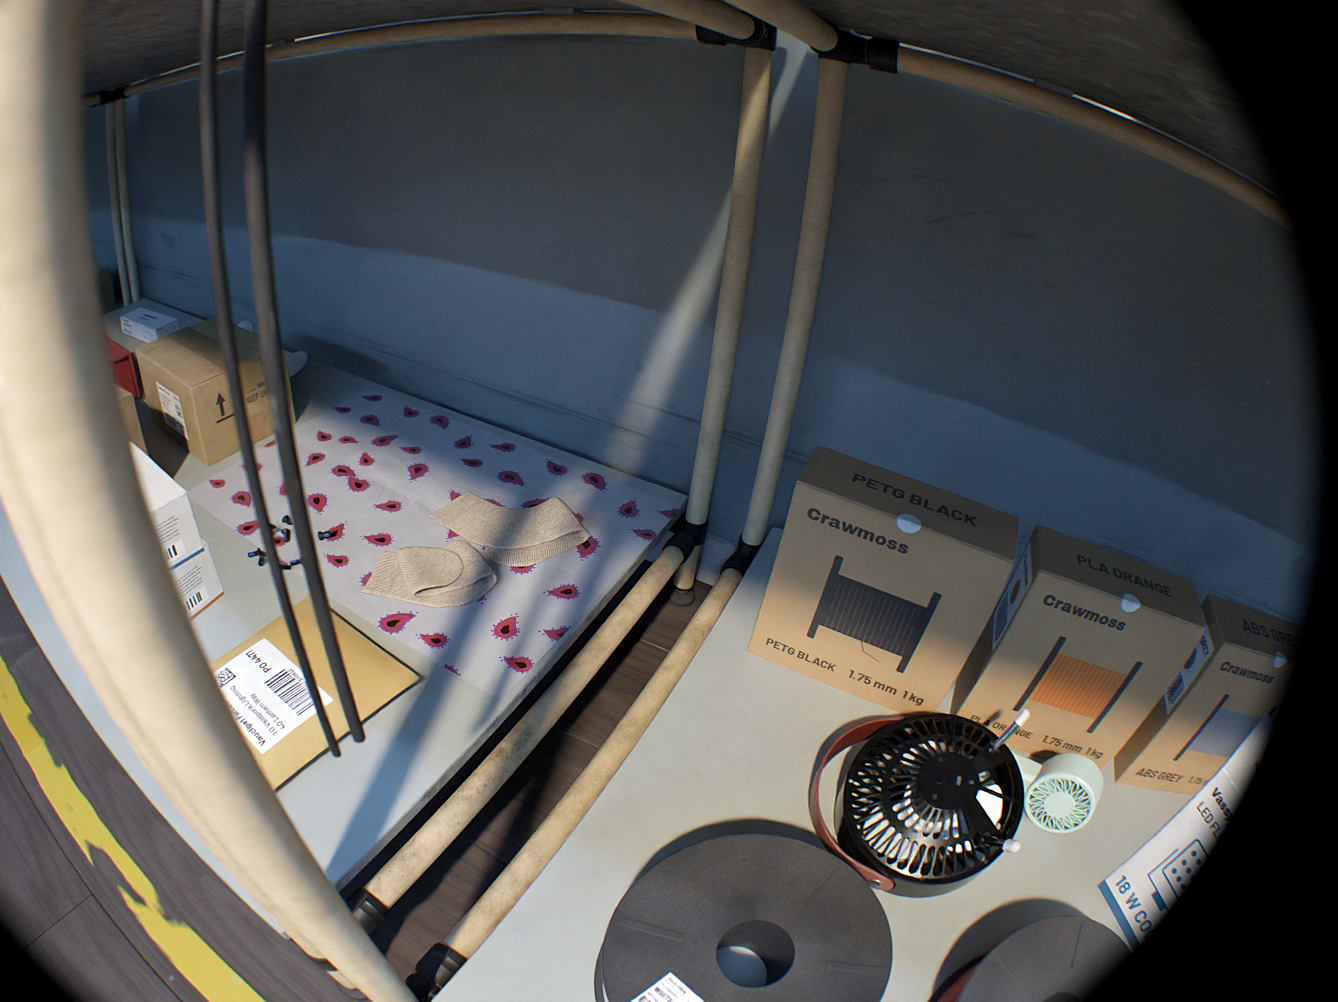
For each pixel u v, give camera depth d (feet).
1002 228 1.939
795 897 1.212
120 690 0.424
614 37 2.367
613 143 2.589
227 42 2.509
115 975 1.222
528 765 2.323
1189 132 1.102
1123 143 1.405
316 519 2.654
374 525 2.651
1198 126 0.963
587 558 2.564
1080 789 1.329
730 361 2.508
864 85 1.985
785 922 1.157
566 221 2.861
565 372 3.210
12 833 1.526
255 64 0.536
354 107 3.177
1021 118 1.724
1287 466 1.463
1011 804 1.349
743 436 2.862
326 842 1.470
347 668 1.915
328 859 1.425
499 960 1.239
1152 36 0.558
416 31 2.521
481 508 2.776
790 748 1.831
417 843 1.574
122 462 0.365
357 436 3.231
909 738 1.607
